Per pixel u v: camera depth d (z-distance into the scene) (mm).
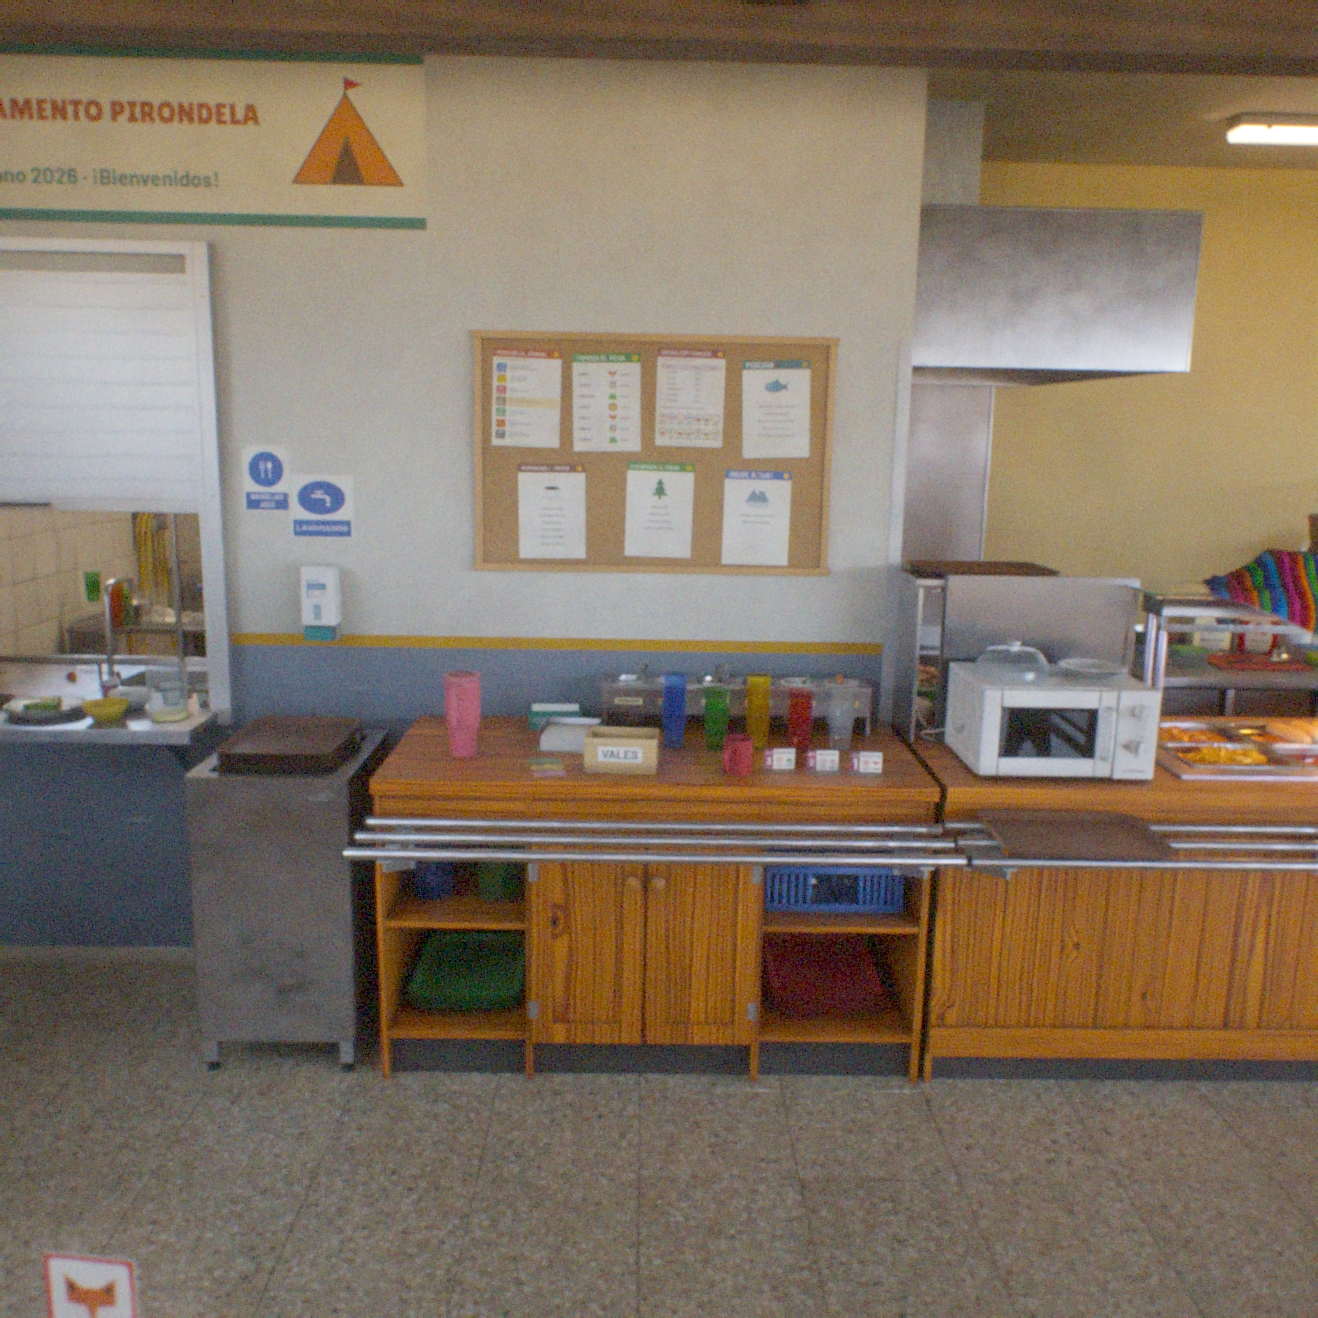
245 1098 3292
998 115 4437
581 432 3739
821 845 3033
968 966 3351
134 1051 3523
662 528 3801
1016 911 3322
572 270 3663
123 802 3962
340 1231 2759
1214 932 3344
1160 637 3548
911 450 5438
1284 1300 2598
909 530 5507
